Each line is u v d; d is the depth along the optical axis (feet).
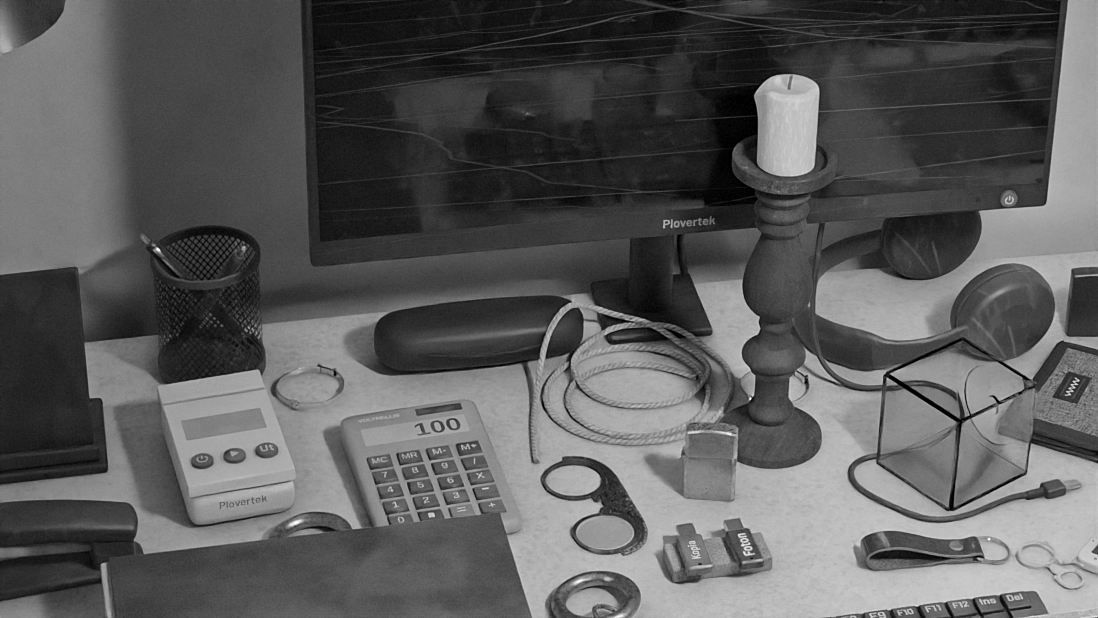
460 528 6.277
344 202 6.463
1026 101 6.735
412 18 6.232
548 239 6.655
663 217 6.695
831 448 6.863
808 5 6.448
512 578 6.145
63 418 6.655
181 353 6.855
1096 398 7.005
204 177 7.015
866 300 7.402
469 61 6.329
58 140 6.852
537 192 6.571
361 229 6.516
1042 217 7.685
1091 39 7.389
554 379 7.032
